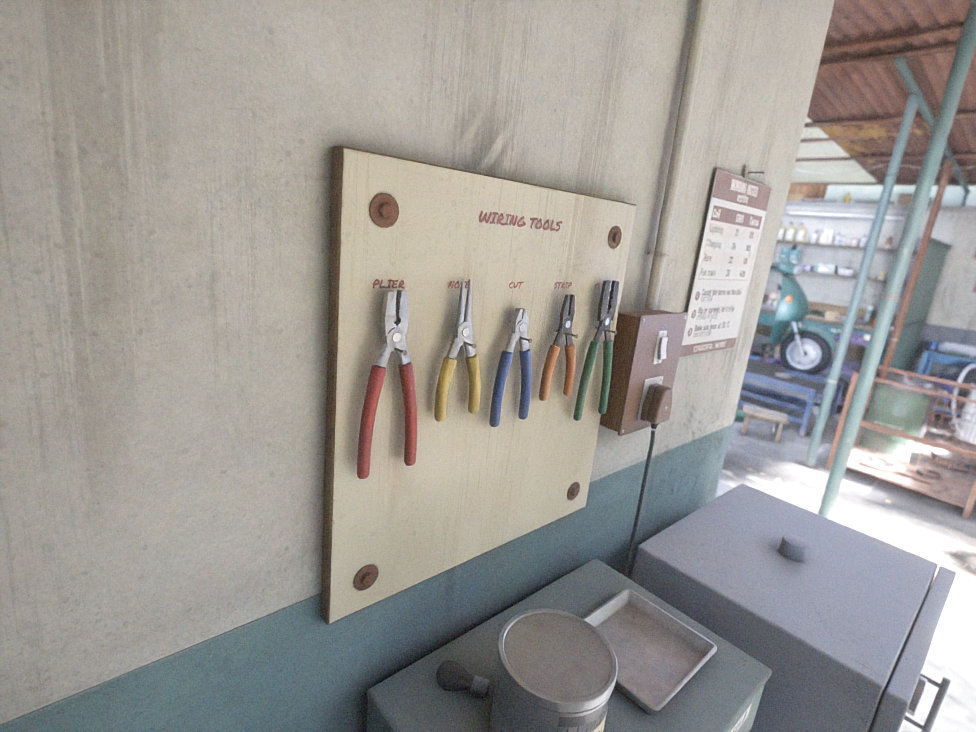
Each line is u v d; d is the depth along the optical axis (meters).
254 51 0.401
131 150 0.366
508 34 0.554
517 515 0.757
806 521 1.083
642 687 0.666
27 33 0.318
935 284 5.602
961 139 4.166
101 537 0.417
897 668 0.711
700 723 0.626
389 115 0.488
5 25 0.311
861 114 3.977
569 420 0.784
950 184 5.442
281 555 0.533
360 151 0.458
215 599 0.497
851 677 0.700
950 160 4.421
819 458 4.029
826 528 1.063
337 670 0.626
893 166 3.310
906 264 2.329
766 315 6.468
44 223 0.346
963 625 2.264
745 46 0.881
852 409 2.526
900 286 2.355
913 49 2.823
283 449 0.504
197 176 0.397
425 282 0.541
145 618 0.457
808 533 1.036
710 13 0.789
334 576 0.561
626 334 0.814
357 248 0.480
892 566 0.951
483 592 0.784
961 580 2.600
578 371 0.766
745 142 0.970
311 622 0.581
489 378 0.643
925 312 5.640
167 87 0.371
